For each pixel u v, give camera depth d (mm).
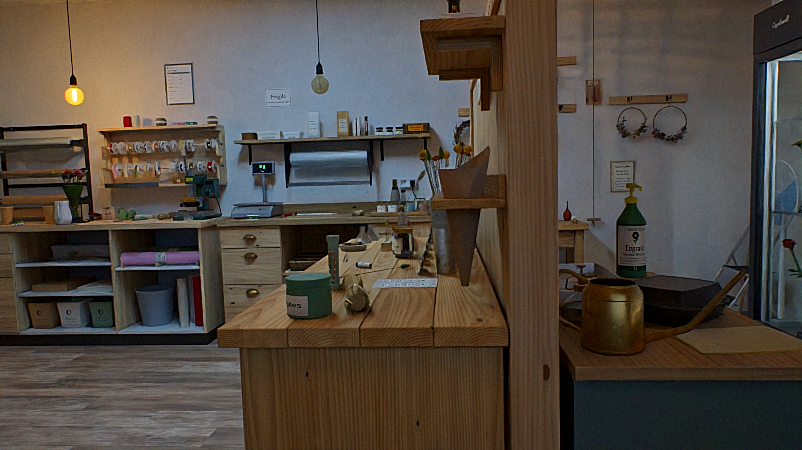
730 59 4207
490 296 1174
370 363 988
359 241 2020
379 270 1500
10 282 4144
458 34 934
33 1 4515
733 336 1071
